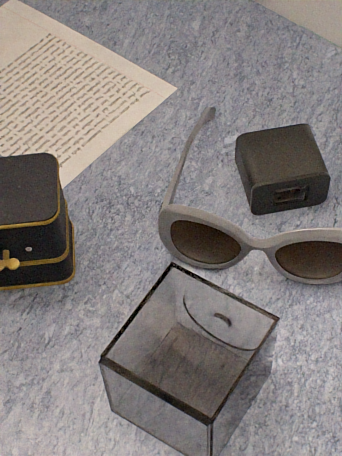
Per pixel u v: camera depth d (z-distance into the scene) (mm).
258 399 512
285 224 593
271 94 673
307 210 600
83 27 736
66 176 630
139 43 719
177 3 750
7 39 731
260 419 504
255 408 509
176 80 688
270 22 728
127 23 736
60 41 725
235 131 650
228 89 679
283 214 599
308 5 699
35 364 535
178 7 747
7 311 560
